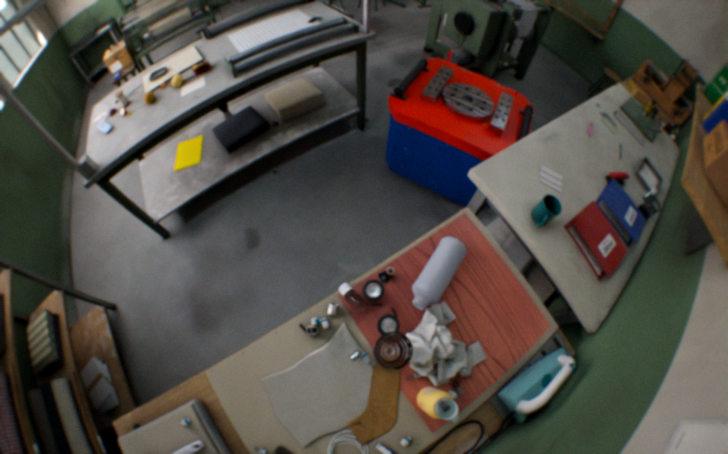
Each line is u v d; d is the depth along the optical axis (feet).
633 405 1.079
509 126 4.657
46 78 5.434
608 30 6.681
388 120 7.391
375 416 2.193
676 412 0.704
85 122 8.234
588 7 6.823
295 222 6.142
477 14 5.598
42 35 4.753
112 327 5.024
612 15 6.064
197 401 2.104
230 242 5.944
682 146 3.875
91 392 3.706
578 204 3.003
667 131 4.540
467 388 2.281
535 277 4.826
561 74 9.207
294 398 2.247
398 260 2.766
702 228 1.382
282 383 2.296
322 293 5.540
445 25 6.739
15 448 1.031
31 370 2.683
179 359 4.890
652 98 5.520
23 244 3.709
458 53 7.013
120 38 9.301
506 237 5.147
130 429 1.972
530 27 6.261
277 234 6.027
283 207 6.289
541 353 2.384
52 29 5.484
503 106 4.651
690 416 0.591
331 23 4.553
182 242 5.932
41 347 2.729
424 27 9.930
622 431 0.982
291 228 6.085
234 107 6.705
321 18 4.915
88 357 4.255
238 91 4.318
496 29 5.908
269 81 4.536
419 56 8.837
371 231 6.071
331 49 4.501
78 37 7.339
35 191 4.599
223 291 5.508
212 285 5.552
